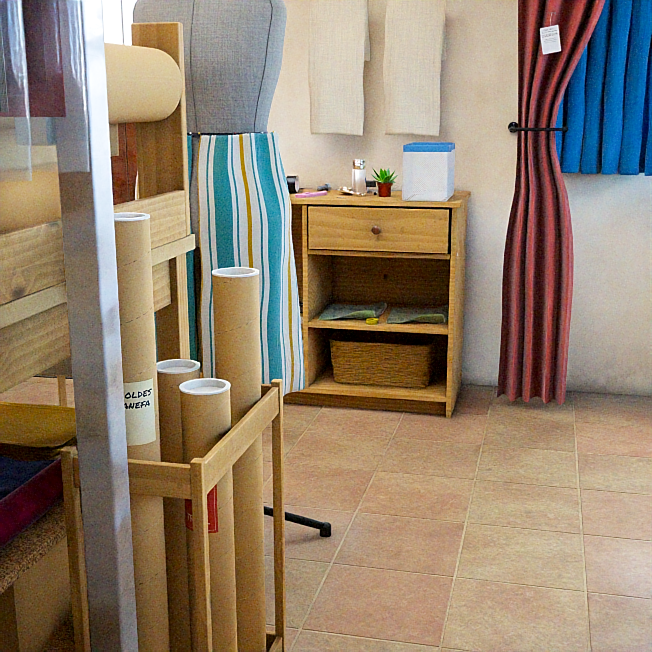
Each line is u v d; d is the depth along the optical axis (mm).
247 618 1712
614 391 3641
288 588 2192
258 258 2088
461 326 3610
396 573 2260
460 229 3347
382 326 3341
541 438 3161
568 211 3270
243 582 1694
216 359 1615
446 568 2284
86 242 1147
